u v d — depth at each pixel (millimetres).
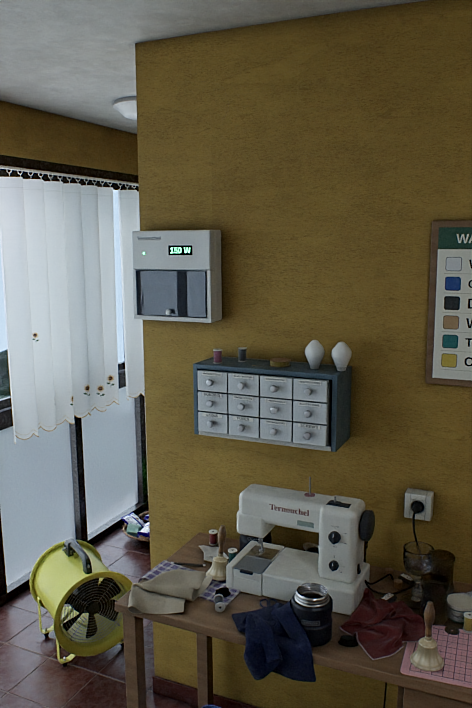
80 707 2547
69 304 3502
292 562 1978
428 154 1887
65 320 3393
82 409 3604
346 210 2012
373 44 1900
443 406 1985
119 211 3843
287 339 2160
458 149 1851
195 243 2147
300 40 1985
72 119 3553
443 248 1899
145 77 2221
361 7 1882
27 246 3190
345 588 1826
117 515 4271
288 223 2095
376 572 2065
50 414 3344
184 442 2390
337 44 1942
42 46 2235
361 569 1932
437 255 1910
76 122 3585
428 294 1951
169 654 2580
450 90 1834
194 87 2153
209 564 2126
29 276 3216
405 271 1968
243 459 2300
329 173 2015
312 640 1681
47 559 3009
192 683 2556
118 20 1983
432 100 1858
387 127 1922
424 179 1903
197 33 2119
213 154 2164
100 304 3646
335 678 2288
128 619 1911
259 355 2211
